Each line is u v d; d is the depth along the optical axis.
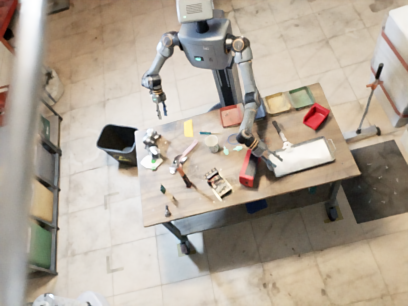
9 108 0.278
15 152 0.257
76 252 3.056
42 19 0.339
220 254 2.800
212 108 3.162
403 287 2.442
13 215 0.233
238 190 2.103
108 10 4.537
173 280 2.779
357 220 2.708
